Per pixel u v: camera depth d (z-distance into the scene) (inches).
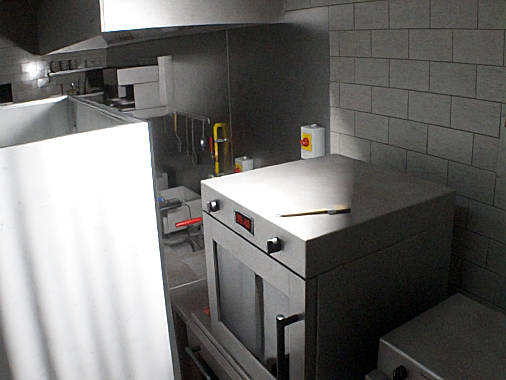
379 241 46.52
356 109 75.16
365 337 48.90
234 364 62.21
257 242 49.32
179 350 92.49
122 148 51.78
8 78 206.75
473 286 59.34
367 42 69.93
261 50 97.83
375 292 48.02
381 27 66.66
